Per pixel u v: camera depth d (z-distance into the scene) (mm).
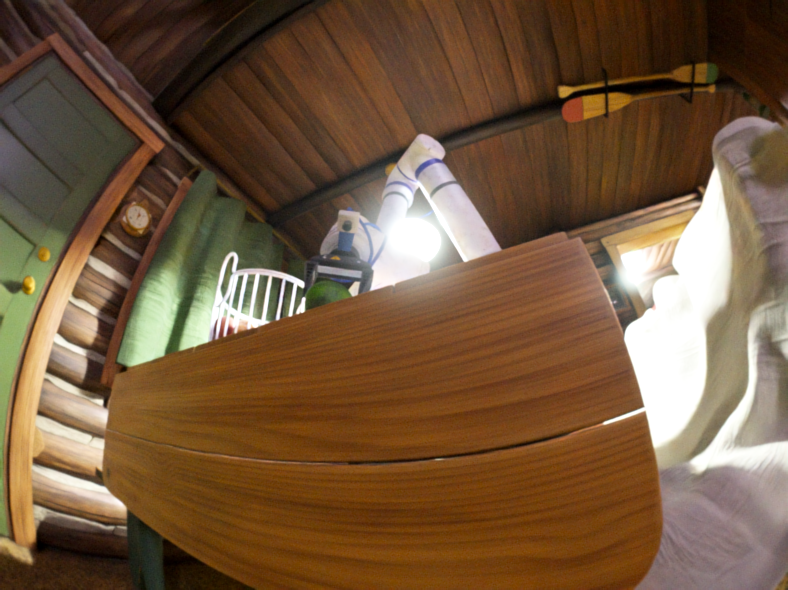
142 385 400
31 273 543
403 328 238
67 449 523
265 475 221
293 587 155
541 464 148
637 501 107
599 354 164
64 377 628
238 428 260
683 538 110
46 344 560
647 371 747
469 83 1391
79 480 522
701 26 660
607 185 1990
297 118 1514
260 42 1051
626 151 1691
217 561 187
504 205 2199
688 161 1651
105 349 837
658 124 1437
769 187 164
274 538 186
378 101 1478
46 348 557
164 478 272
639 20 848
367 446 201
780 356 133
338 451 208
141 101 1122
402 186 1038
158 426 325
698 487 142
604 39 1032
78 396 668
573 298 189
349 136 1658
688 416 447
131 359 834
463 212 900
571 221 2358
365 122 1587
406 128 1638
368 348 243
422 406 201
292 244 2354
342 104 1477
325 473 203
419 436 190
